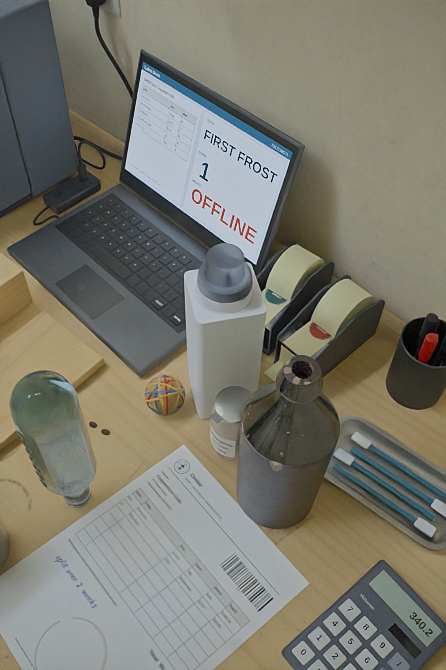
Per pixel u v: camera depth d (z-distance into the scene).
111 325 0.896
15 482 0.773
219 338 0.703
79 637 0.669
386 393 0.853
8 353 0.863
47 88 0.959
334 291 0.833
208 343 0.705
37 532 0.737
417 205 0.798
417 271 0.863
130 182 1.053
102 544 0.729
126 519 0.747
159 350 0.871
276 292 0.878
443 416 0.833
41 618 0.680
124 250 0.982
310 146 0.866
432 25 0.650
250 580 0.706
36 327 0.890
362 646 0.654
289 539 0.735
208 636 0.671
